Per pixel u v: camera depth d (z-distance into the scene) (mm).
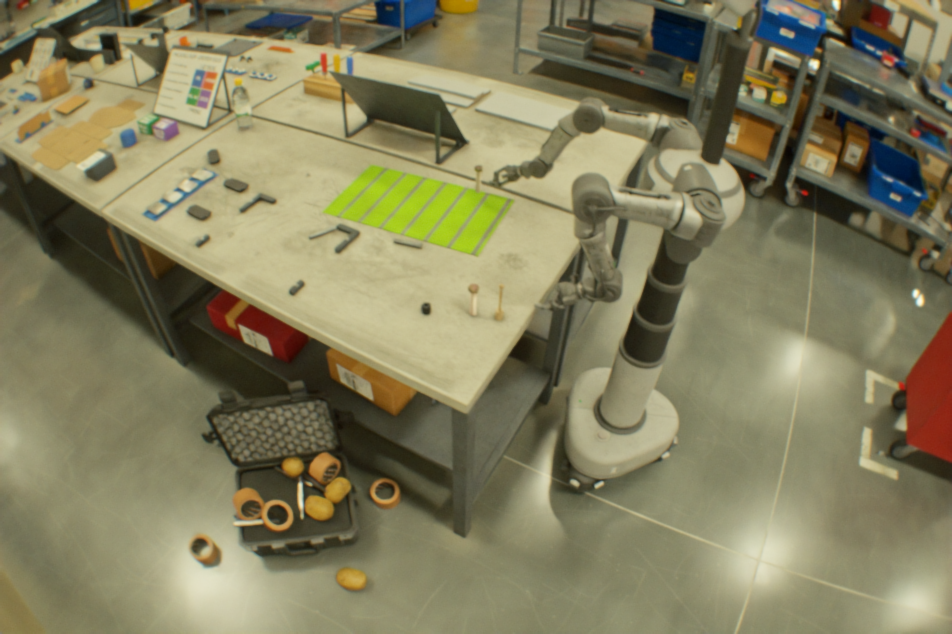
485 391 2069
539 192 1810
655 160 1296
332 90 2239
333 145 1992
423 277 1509
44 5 4313
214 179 1834
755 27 1003
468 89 2286
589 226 1166
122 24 4893
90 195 1779
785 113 3047
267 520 1655
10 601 1255
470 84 2362
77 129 2191
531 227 1678
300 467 1811
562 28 4463
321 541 1684
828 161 3102
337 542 1768
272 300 1428
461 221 1681
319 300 1435
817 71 3159
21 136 2152
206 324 2233
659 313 1531
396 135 2048
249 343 2155
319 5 4187
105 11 4627
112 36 2734
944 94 2456
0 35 3946
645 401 1802
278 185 1804
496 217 1701
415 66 2543
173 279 2419
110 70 2780
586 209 1128
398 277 1506
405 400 1991
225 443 1758
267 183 1813
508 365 2158
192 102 2120
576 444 1858
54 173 1910
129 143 2016
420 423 1959
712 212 1111
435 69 2518
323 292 1456
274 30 4782
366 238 1616
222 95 2347
